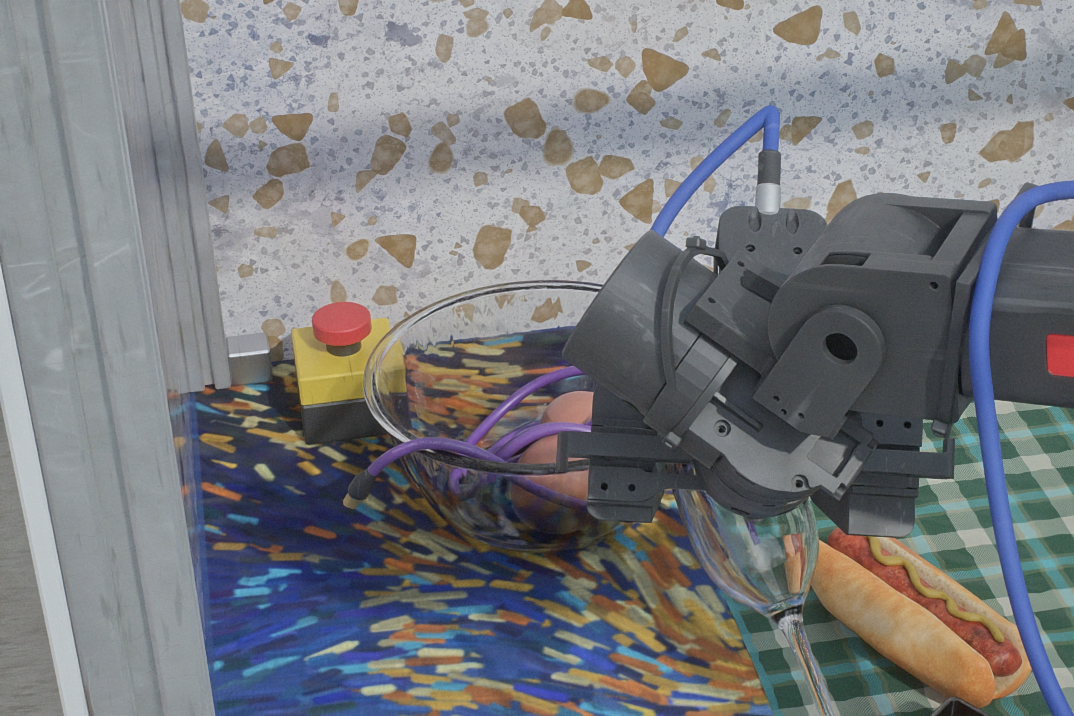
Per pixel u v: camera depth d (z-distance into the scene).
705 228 1.547
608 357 0.819
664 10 1.451
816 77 1.498
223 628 1.288
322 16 1.411
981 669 1.170
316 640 1.276
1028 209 0.760
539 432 1.315
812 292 0.762
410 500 1.392
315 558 1.344
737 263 0.825
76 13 0.447
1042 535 1.335
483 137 1.478
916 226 0.778
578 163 1.501
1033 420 1.443
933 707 1.205
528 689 1.231
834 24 1.479
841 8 1.474
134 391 0.497
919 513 1.359
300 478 1.418
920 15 1.487
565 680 1.237
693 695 1.222
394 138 1.466
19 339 0.485
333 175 1.473
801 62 1.490
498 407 1.438
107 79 0.457
